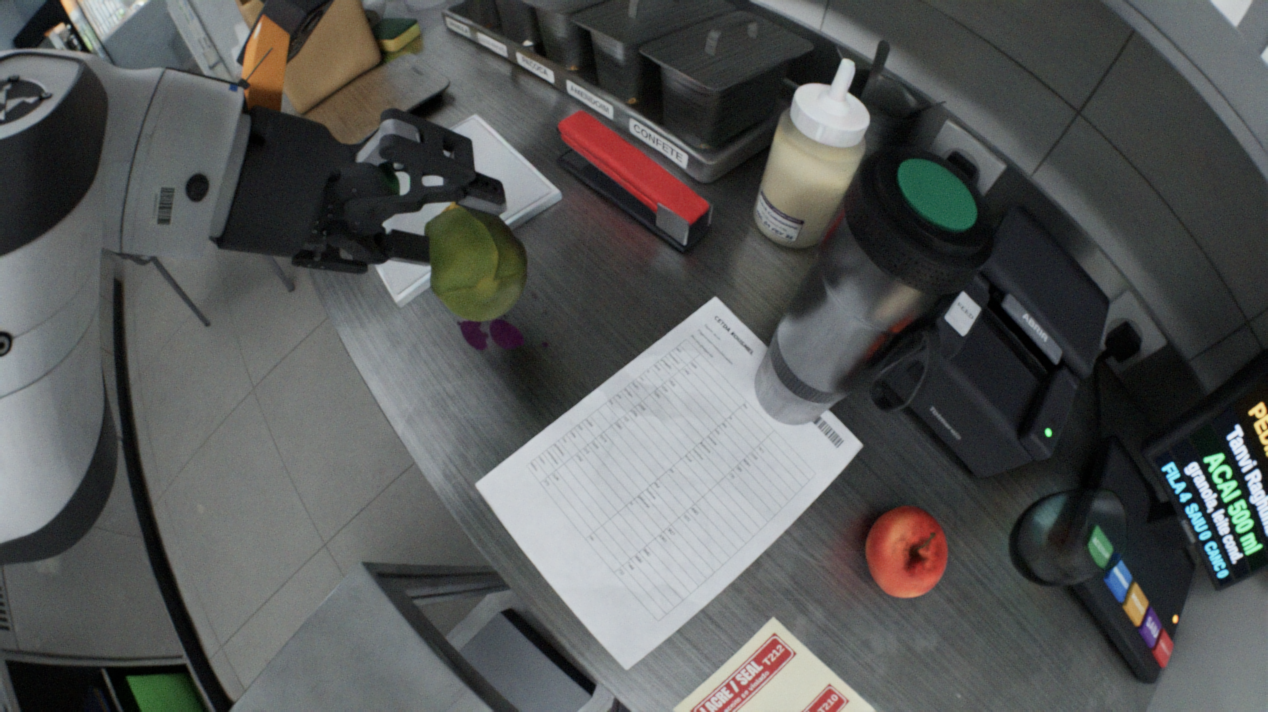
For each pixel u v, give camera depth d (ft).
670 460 1.161
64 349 0.201
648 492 1.127
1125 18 0.270
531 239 1.417
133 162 0.300
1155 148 0.764
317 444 4.005
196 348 4.360
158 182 0.345
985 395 0.965
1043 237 1.019
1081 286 0.961
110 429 0.338
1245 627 0.535
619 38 1.351
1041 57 0.924
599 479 1.136
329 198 0.657
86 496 0.266
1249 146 0.200
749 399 1.230
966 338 0.961
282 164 0.518
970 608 0.998
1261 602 0.513
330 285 1.341
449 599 1.956
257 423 4.039
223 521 3.558
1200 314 0.865
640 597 1.025
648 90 1.645
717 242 1.431
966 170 1.333
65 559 1.574
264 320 4.550
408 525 3.770
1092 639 0.910
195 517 3.518
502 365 1.248
